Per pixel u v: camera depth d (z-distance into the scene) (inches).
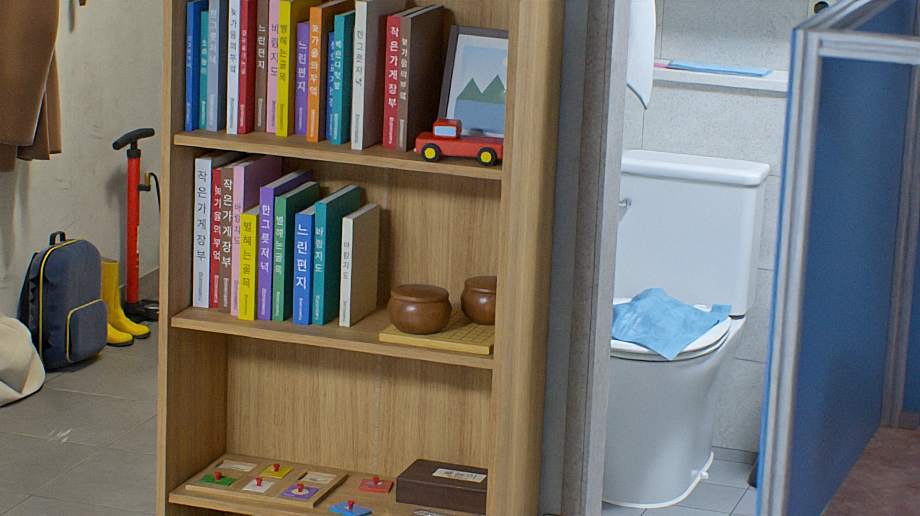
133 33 297.41
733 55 256.61
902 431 161.02
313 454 200.51
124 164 299.19
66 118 283.08
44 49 260.07
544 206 186.81
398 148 182.99
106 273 290.04
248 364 200.63
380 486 195.28
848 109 137.07
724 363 244.82
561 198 189.94
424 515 188.02
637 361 233.70
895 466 153.96
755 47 255.70
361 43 181.29
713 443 260.15
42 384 271.82
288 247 188.56
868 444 158.05
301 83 186.96
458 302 193.64
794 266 123.16
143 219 306.21
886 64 147.46
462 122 185.09
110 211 296.96
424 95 185.44
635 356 233.07
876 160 148.18
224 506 191.21
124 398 268.11
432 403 196.20
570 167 189.18
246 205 188.72
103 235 295.87
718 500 243.79
